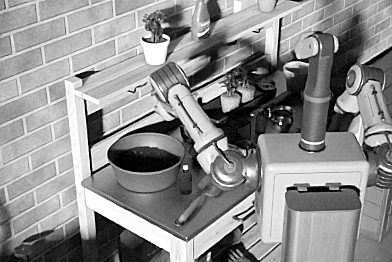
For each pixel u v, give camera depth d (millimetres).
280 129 2592
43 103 2174
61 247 2468
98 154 2356
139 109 2554
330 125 2076
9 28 1979
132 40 2400
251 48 3019
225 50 2867
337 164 1670
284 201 1707
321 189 1696
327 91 1634
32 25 2040
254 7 2820
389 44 4227
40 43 2085
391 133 1809
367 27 3894
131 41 2398
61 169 2335
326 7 3435
